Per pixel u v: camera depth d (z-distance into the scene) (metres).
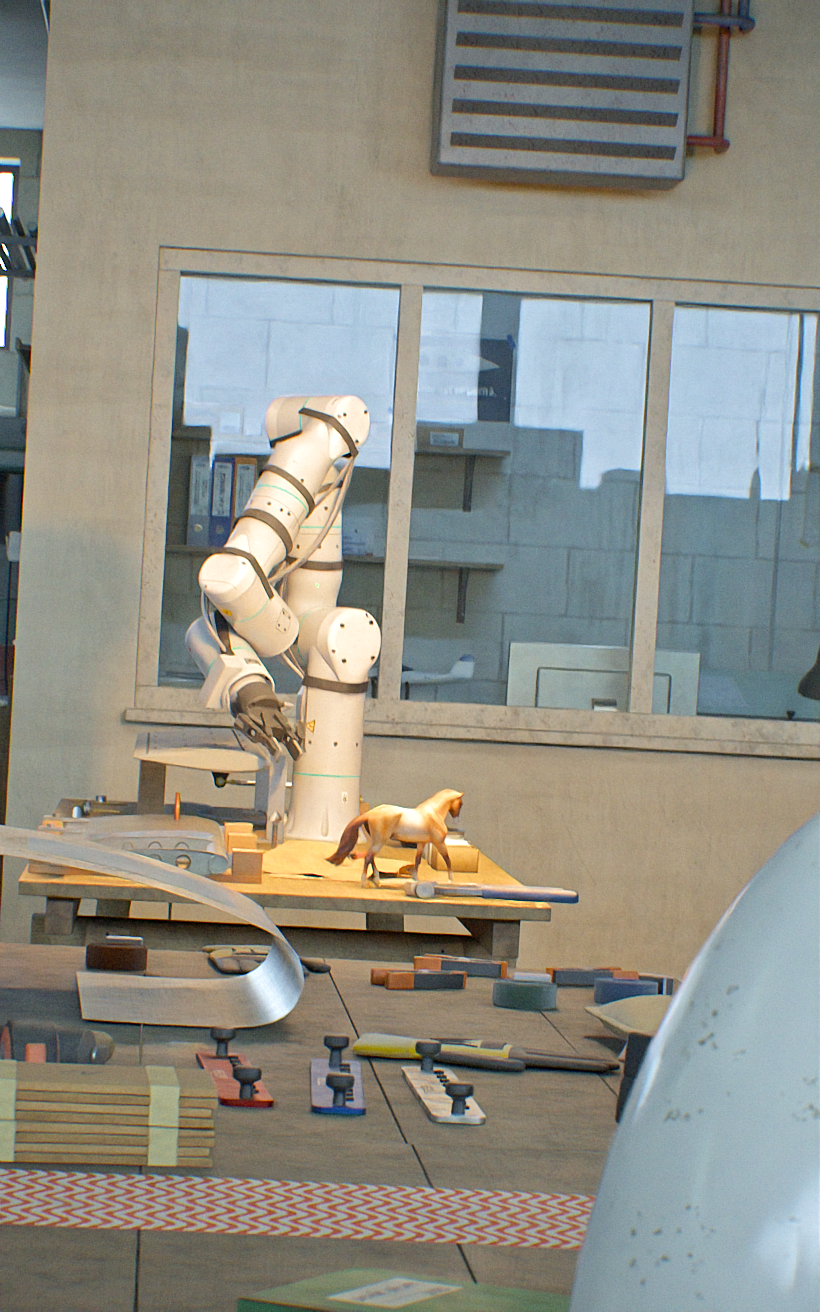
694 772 9.729
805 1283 1.651
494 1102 3.358
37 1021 3.144
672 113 9.291
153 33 9.599
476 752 9.691
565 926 9.715
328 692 6.998
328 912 9.673
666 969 9.735
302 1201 2.725
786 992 1.700
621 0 9.316
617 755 9.715
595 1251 1.746
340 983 4.356
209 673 6.842
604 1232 1.741
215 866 5.744
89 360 9.605
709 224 9.704
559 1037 3.916
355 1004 4.132
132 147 9.601
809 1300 1.649
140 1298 2.316
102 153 9.597
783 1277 1.656
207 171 9.615
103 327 9.605
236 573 6.794
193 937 6.057
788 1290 1.654
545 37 9.267
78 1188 2.732
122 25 9.593
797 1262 1.655
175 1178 2.800
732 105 9.702
